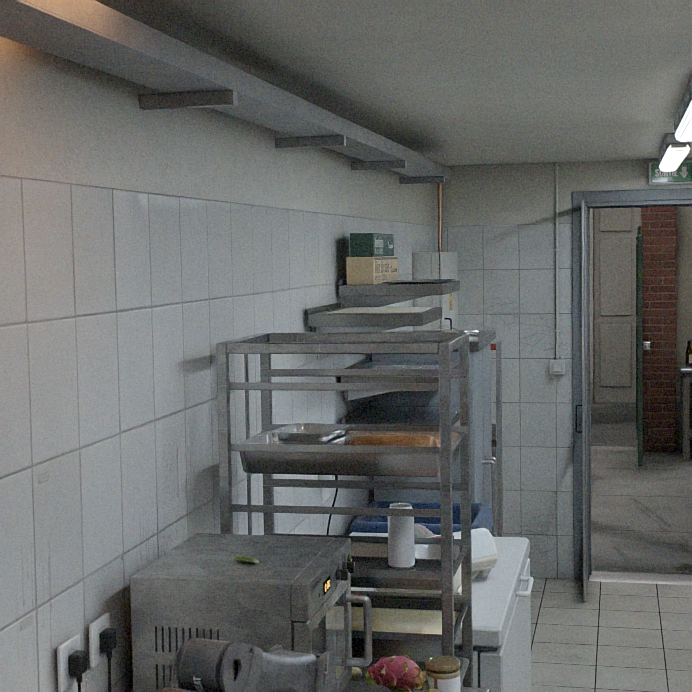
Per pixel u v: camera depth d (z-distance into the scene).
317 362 4.321
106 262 2.547
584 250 6.881
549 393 7.156
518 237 7.129
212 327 3.207
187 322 3.022
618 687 5.426
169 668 2.500
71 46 2.092
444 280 4.878
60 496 2.337
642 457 10.500
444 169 5.900
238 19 2.586
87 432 2.455
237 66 3.230
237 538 2.828
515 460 7.224
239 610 2.460
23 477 2.193
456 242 7.204
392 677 2.693
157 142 2.830
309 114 3.331
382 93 3.830
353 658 2.789
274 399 3.782
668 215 11.440
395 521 3.170
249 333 3.528
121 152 2.625
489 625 3.439
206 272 3.162
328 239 4.488
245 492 3.488
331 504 4.527
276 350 2.960
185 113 3.013
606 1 2.471
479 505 4.965
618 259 15.145
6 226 2.134
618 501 9.369
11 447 2.150
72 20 1.892
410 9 2.511
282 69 3.296
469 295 7.210
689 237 11.464
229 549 2.724
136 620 2.507
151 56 2.210
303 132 3.640
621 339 15.206
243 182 3.475
